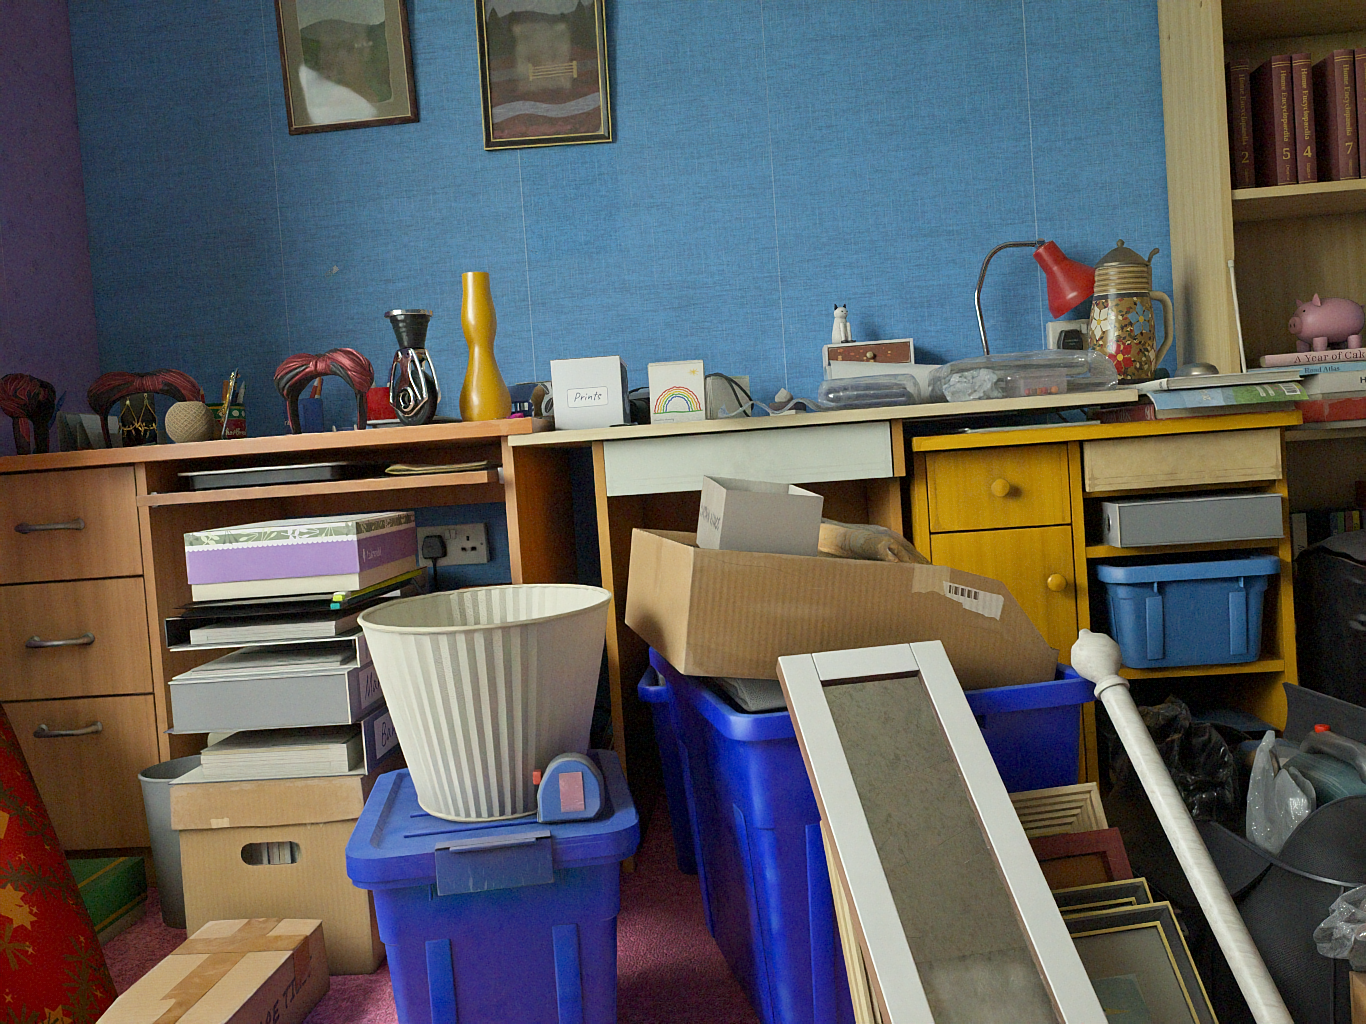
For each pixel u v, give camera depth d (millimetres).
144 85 2530
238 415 2380
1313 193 2099
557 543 2262
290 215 2518
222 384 2544
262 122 2514
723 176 2446
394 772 1487
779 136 2434
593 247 2472
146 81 2529
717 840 1475
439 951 1191
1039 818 1183
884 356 2330
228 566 1620
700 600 1233
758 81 2433
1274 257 2348
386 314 1923
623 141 2458
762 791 1214
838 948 1247
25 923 1391
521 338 2492
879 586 1268
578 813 1225
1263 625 1942
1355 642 1790
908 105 2412
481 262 2491
